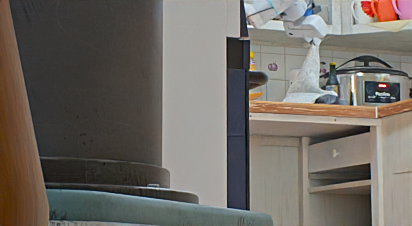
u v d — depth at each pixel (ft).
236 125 6.727
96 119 1.687
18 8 1.652
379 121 13.093
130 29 1.758
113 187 1.620
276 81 15.122
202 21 6.701
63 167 1.633
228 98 6.729
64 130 1.654
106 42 1.713
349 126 13.867
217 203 6.593
